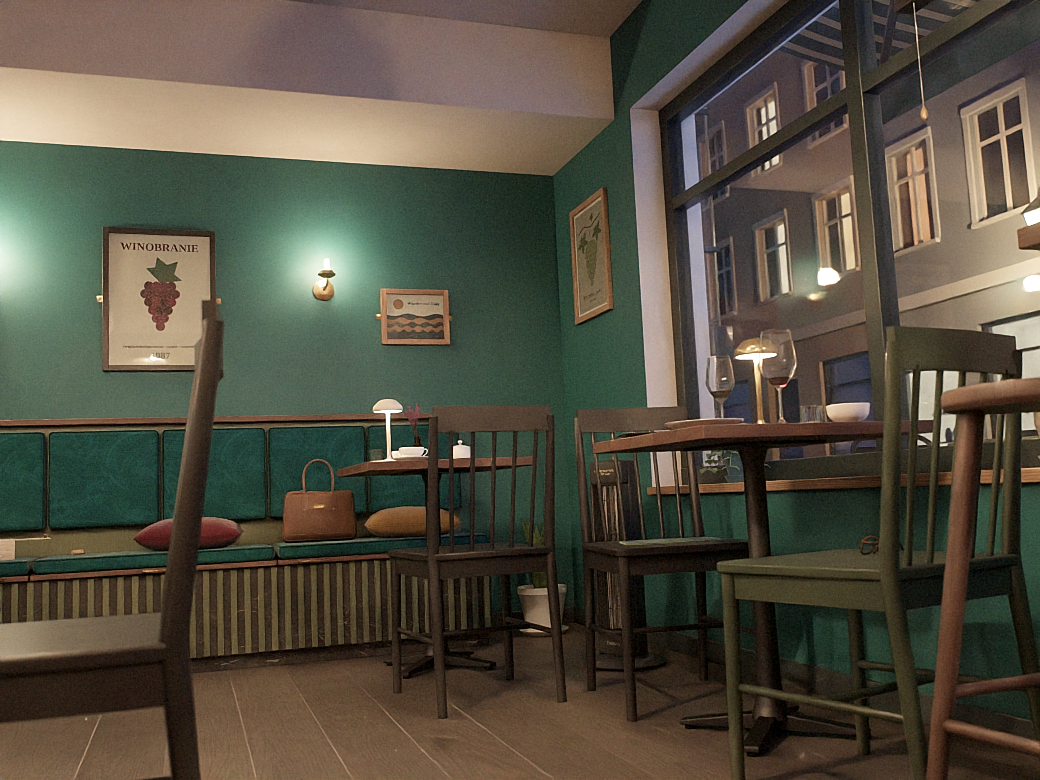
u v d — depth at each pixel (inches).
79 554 151.86
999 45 145.93
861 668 87.78
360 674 139.70
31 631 54.04
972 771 80.99
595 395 175.52
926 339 69.81
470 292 186.62
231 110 155.79
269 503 167.41
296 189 178.46
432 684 129.70
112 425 162.82
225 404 170.09
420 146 175.44
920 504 97.85
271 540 168.62
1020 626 74.90
